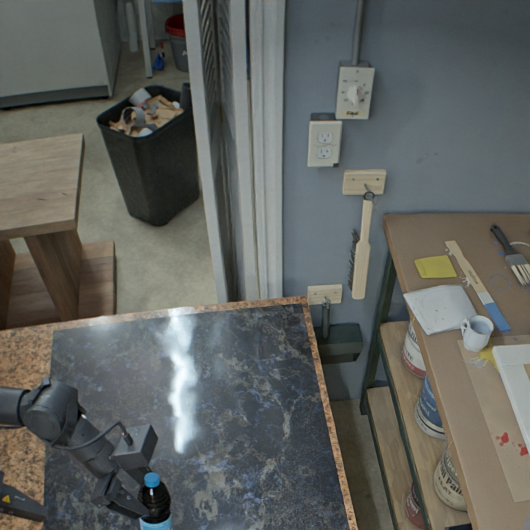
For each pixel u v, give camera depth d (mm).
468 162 1348
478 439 1148
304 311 1467
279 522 1198
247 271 1584
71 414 799
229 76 1195
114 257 2297
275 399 1332
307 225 1425
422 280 1327
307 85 1086
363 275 1494
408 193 1401
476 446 1140
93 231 2430
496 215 1488
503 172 1396
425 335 1250
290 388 1352
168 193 2380
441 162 1334
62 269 1936
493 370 1235
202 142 1196
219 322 1410
